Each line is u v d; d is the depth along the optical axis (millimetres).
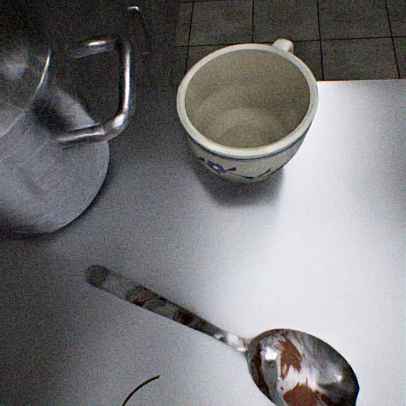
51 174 186
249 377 187
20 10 170
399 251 201
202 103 215
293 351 185
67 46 188
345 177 223
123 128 163
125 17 748
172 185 237
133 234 227
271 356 185
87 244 229
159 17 1093
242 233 218
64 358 203
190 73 189
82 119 201
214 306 203
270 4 1530
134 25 849
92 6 586
